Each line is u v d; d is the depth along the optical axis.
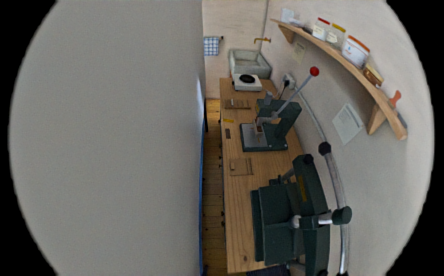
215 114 1.949
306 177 0.354
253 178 0.688
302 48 0.642
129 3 0.067
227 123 0.898
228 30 1.223
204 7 0.962
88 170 0.063
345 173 0.407
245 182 0.676
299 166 0.393
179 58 0.303
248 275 0.550
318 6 0.333
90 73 0.059
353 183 0.347
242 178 0.689
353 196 0.330
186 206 0.370
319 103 0.598
